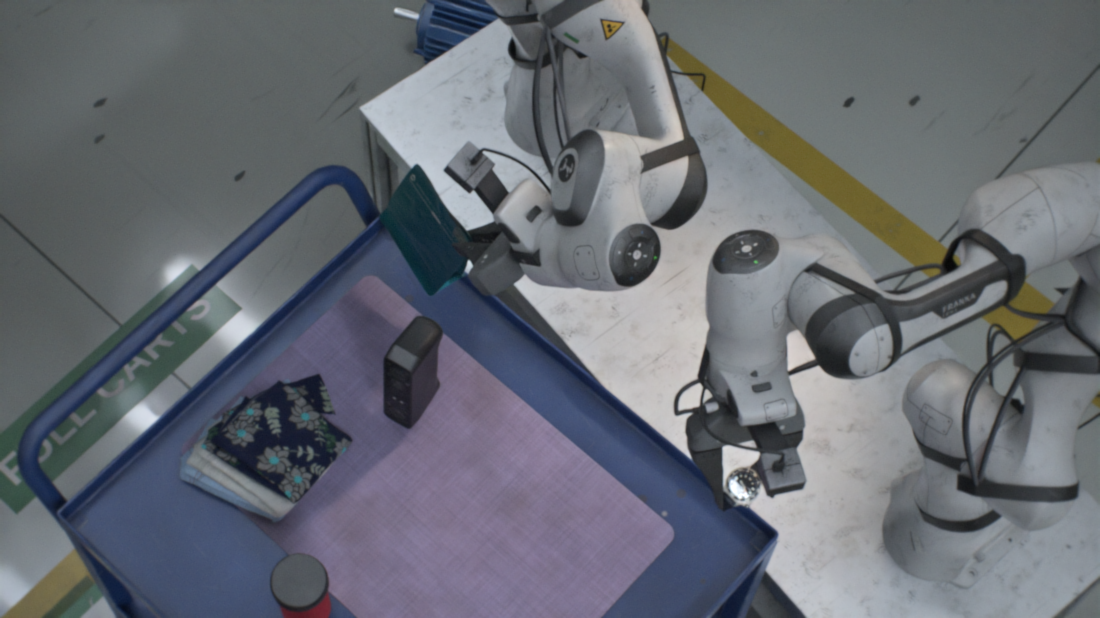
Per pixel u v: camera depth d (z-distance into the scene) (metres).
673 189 2.104
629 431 2.509
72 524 2.422
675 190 2.106
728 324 1.979
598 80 2.853
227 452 2.438
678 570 2.425
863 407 2.732
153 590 2.388
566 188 2.072
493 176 2.155
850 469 2.688
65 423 3.397
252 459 2.426
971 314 1.992
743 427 2.096
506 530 2.438
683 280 2.814
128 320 3.493
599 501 2.461
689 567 2.428
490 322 2.574
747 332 1.979
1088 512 2.670
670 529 2.447
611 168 2.055
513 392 2.529
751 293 1.950
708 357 2.037
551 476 2.474
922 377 2.347
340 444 2.466
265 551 2.417
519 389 2.531
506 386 2.532
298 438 2.454
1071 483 2.287
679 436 2.702
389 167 3.065
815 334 1.944
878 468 2.690
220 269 2.487
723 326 1.985
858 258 2.841
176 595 2.387
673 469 2.487
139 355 3.462
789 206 2.877
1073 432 2.283
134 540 2.417
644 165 2.080
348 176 2.582
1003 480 2.289
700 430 2.092
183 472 2.453
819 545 2.635
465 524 2.440
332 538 2.425
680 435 2.702
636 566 2.423
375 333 2.557
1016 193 2.035
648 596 2.408
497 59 2.978
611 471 2.483
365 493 2.454
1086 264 2.134
